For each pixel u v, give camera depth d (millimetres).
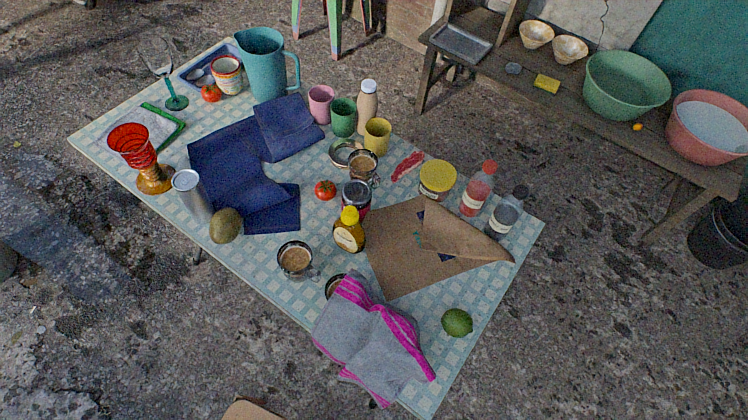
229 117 1244
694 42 1783
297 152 1195
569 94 1807
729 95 1837
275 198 1066
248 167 1148
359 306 873
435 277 1021
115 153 1141
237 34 1165
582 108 1767
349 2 2657
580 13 1899
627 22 1811
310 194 1123
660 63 1905
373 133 1209
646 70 1783
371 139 1137
